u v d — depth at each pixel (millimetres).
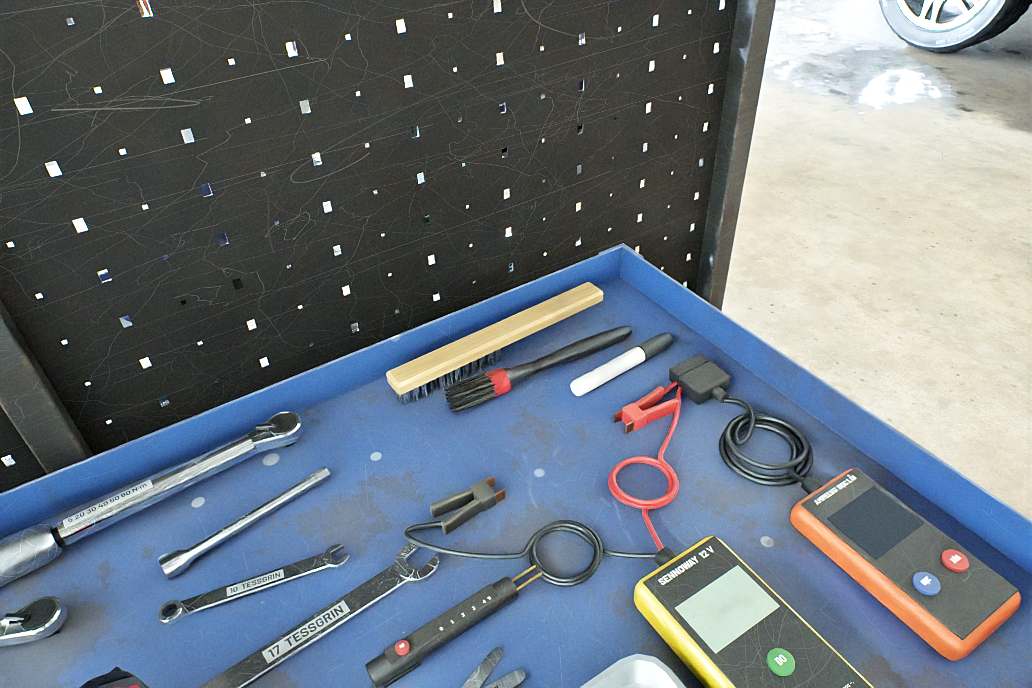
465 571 578
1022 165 2855
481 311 790
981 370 1952
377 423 710
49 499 625
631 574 570
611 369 736
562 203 881
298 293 745
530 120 791
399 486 648
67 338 641
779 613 506
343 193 714
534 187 844
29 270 595
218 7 571
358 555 593
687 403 716
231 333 727
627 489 636
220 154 630
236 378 758
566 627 538
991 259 2358
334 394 737
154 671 523
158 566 592
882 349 2033
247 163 647
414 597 562
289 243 710
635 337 798
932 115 3258
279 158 661
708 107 933
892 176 2823
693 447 671
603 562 580
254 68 609
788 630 496
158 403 723
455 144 755
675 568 537
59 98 545
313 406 731
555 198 870
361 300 793
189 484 637
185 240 653
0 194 556
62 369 653
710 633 496
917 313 2153
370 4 634
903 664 507
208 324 708
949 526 594
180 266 663
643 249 1010
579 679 508
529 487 641
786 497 623
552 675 510
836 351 2033
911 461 615
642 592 528
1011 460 1708
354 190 719
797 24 4361
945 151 2974
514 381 729
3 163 547
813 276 2320
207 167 630
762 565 572
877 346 2044
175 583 579
